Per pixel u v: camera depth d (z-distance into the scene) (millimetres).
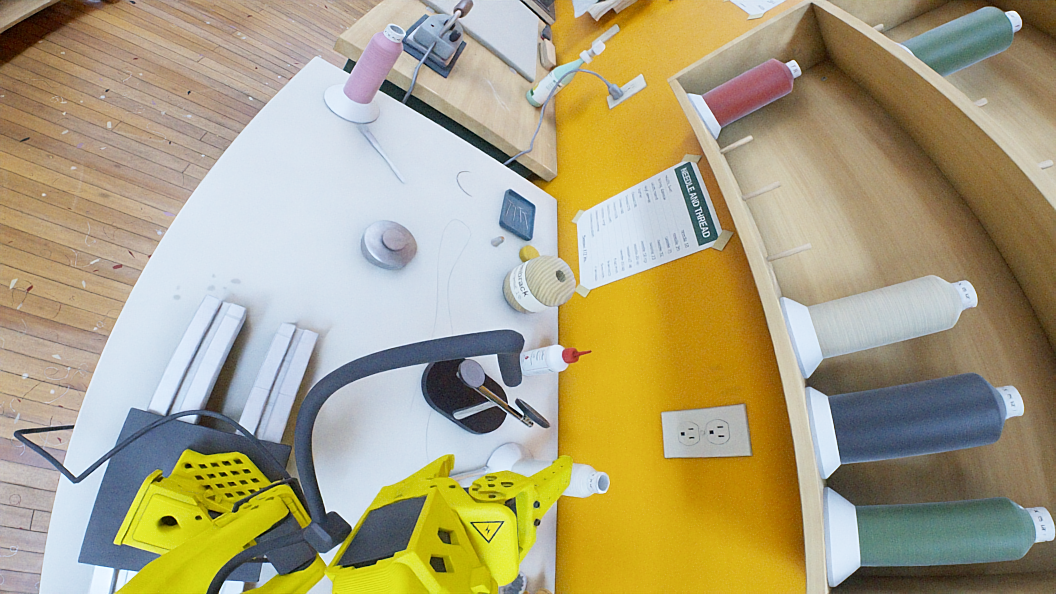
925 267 250
